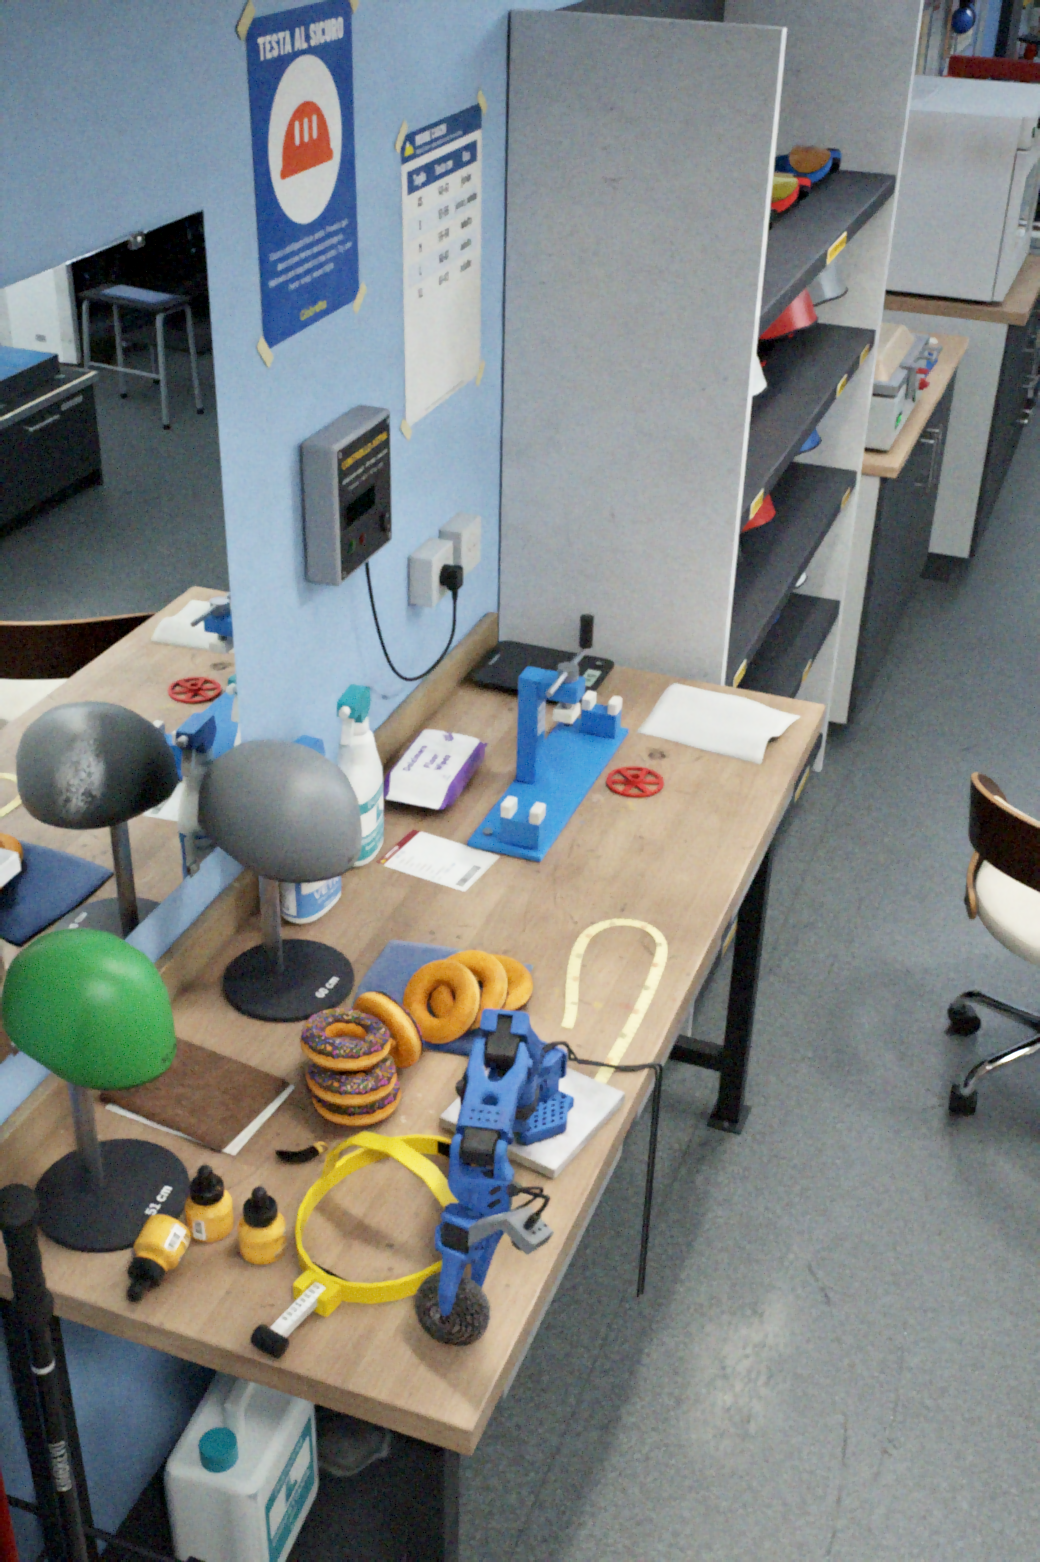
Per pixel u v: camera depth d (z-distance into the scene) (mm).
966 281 5124
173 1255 1771
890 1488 2633
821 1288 2977
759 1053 3518
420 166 2425
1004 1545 2552
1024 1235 3096
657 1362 2830
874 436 4217
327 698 2499
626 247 2718
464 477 2836
